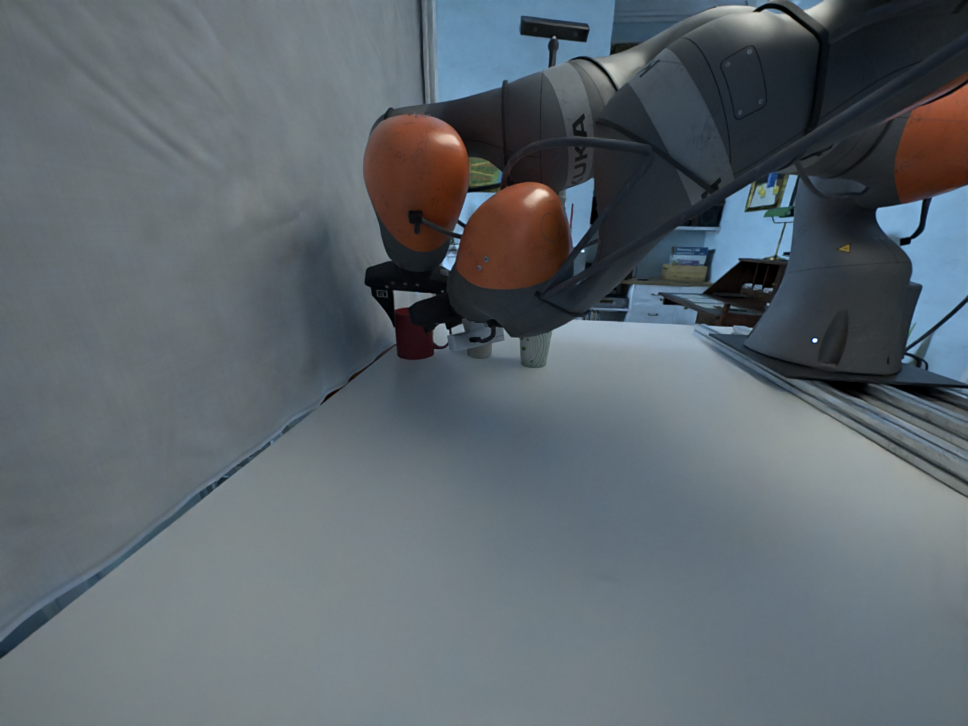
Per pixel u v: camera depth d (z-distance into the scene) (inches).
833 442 18.65
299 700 7.84
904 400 21.24
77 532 10.07
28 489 9.10
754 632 9.46
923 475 16.19
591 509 13.53
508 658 8.70
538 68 116.61
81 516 10.10
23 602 9.27
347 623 9.38
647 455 17.03
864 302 23.87
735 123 10.21
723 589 10.59
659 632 9.38
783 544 12.24
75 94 9.47
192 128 12.68
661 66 10.84
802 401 23.40
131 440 11.24
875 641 9.36
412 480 14.84
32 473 9.13
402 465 15.78
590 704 7.90
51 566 9.69
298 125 18.22
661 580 10.80
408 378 25.28
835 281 24.45
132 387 11.17
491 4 111.95
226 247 14.28
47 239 9.02
